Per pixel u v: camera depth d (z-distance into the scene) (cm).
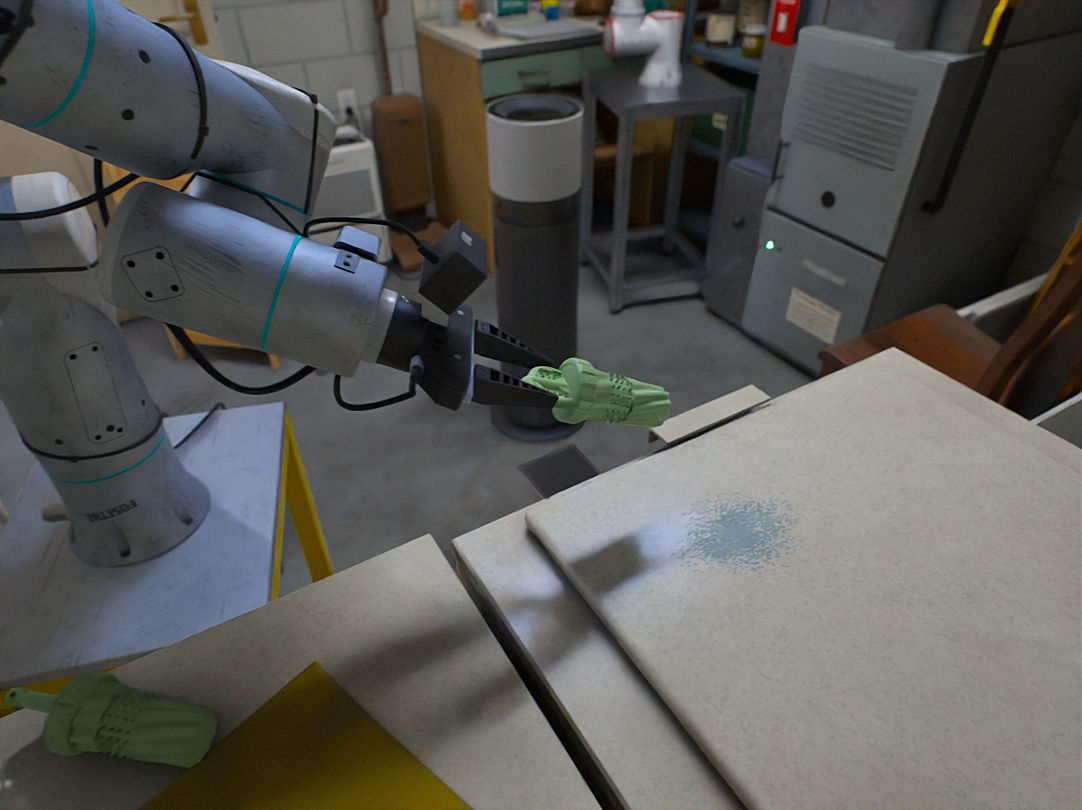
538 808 53.5
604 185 364.5
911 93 185.5
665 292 299.2
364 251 59.5
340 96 296.4
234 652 64.0
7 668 74.6
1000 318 221.5
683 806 53.5
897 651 61.0
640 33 241.6
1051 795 52.0
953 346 186.1
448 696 60.4
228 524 89.7
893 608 64.4
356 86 298.1
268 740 57.6
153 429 82.1
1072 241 209.4
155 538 85.4
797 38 218.3
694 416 85.0
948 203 208.1
